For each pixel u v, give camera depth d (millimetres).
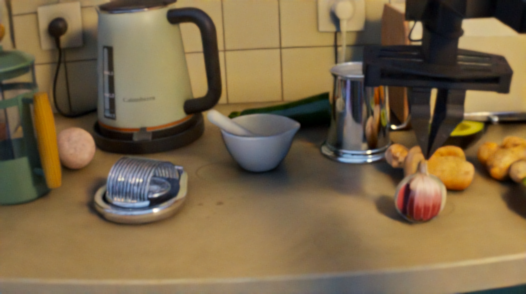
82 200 751
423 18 547
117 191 703
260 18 1076
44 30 1062
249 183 784
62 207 732
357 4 1061
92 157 844
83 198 756
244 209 714
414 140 905
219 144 926
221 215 701
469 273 577
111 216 683
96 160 883
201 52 1097
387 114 839
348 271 575
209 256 614
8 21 1085
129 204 687
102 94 902
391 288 579
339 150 841
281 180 789
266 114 863
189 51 1092
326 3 1060
